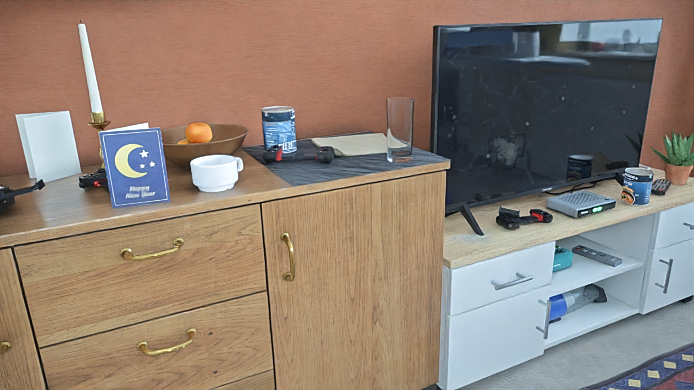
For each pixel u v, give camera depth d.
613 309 1.942
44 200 1.044
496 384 1.674
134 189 0.991
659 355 1.784
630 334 1.921
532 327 1.652
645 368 1.720
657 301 1.953
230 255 1.074
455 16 1.692
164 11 1.297
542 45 1.594
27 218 0.947
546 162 1.745
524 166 1.702
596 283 2.092
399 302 1.324
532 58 1.590
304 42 1.483
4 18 1.156
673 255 1.916
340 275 1.216
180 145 1.140
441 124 1.501
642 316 2.034
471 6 1.710
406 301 1.334
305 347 1.227
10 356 0.933
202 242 1.039
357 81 1.594
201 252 1.044
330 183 1.132
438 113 1.485
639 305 1.941
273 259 1.123
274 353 1.191
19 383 0.953
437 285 1.369
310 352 1.238
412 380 1.424
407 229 1.271
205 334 1.098
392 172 1.199
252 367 1.174
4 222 0.930
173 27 1.316
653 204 1.797
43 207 1.003
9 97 1.200
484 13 1.741
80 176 1.098
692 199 1.871
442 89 1.469
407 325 1.359
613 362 1.769
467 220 1.614
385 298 1.299
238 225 1.064
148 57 1.309
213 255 1.057
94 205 1.007
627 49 1.774
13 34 1.171
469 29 1.455
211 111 1.416
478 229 1.582
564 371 1.729
